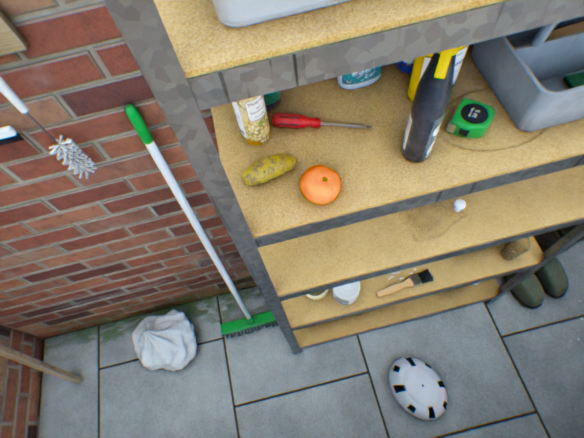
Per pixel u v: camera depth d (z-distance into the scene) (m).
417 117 0.618
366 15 0.374
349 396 1.691
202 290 1.856
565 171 1.077
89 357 1.881
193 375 1.796
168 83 0.366
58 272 1.391
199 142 0.445
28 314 1.646
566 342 1.701
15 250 1.216
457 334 1.761
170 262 1.520
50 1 0.621
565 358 1.673
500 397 1.630
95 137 0.887
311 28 0.373
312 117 0.788
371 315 1.720
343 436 1.624
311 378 1.740
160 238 1.348
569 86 0.749
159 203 1.170
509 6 0.380
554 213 1.024
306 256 1.040
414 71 0.725
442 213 1.057
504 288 1.682
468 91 0.779
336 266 1.019
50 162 0.922
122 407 1.763
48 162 0.920
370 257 1.021
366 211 0.696
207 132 0.434
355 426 1.636
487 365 1.691
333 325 1.717
